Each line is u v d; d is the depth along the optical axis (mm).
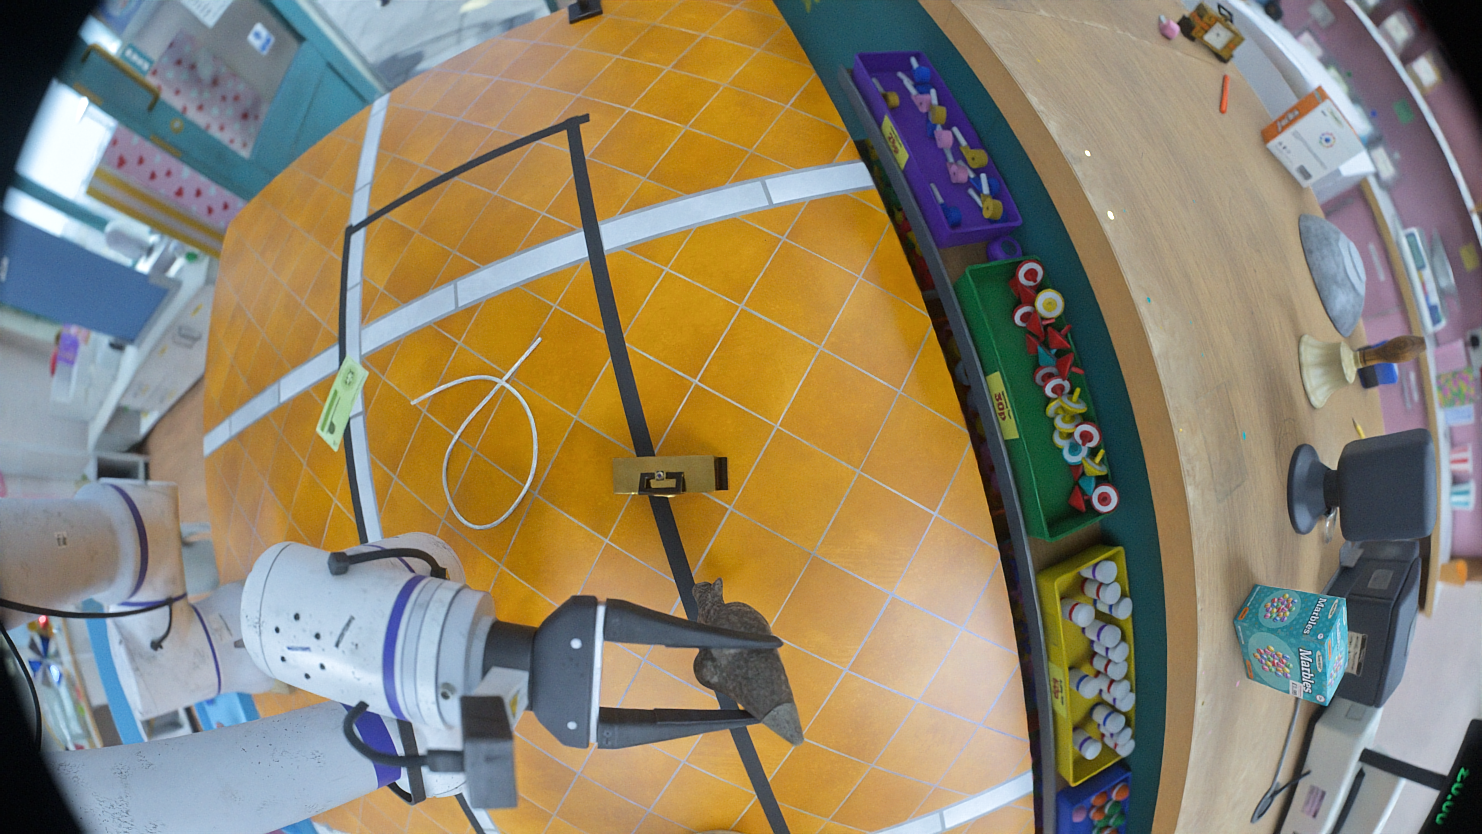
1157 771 374
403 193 497
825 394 462
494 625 240
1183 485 240
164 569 242
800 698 428
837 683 430
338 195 503
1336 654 124
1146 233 260
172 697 188
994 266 511
